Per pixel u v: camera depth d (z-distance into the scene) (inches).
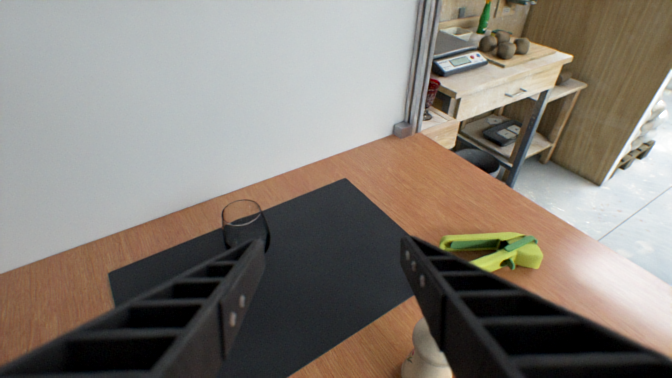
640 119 82.48
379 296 25.64
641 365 2.40
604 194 92.64
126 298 25.12
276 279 26.58
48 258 27.88
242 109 30.55
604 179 93.57
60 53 21.87
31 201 25.27
